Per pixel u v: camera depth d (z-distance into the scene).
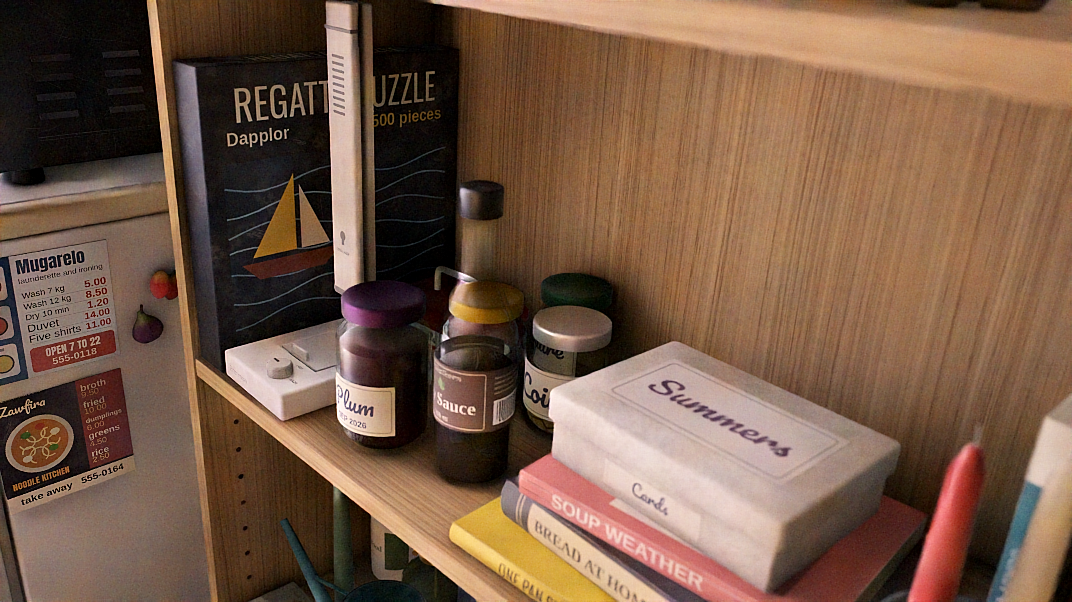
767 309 0.705
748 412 0.570
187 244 0.797
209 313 0.802
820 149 0.641
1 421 0.819
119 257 0.848
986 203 0.569
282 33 0.796
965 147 0.570
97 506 0.914
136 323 0.871
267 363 0.759
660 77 0.725
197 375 0.846
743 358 0.732
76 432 0.872
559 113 0.814
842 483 0.503
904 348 0.631
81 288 0.831
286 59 0.766
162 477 0.956
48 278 0.807
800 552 0.501
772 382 0.718
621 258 0.802
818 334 0.678
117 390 0.887
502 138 0.876
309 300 0.855
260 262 0.804
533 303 0.901
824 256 0.658
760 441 0.538
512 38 0.834
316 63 0.780
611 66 0.758
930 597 0.387
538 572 0.566
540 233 0.869
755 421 0.560
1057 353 0.560
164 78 0.737
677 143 0.728
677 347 0.652
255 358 0.786
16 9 0.756
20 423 0.831
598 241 0.817
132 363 0.891
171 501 0.973
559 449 0.595
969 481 0.364
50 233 0.799
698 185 0.723
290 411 0.741
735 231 0.709
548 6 0.419
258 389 0.760
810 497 0.488
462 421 0.647
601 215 0.807
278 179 0.790
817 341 0.680
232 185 0.762
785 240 0.679
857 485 0.517
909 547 0.556
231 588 0.956
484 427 0.650
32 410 0.835
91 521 0.915
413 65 0.852
